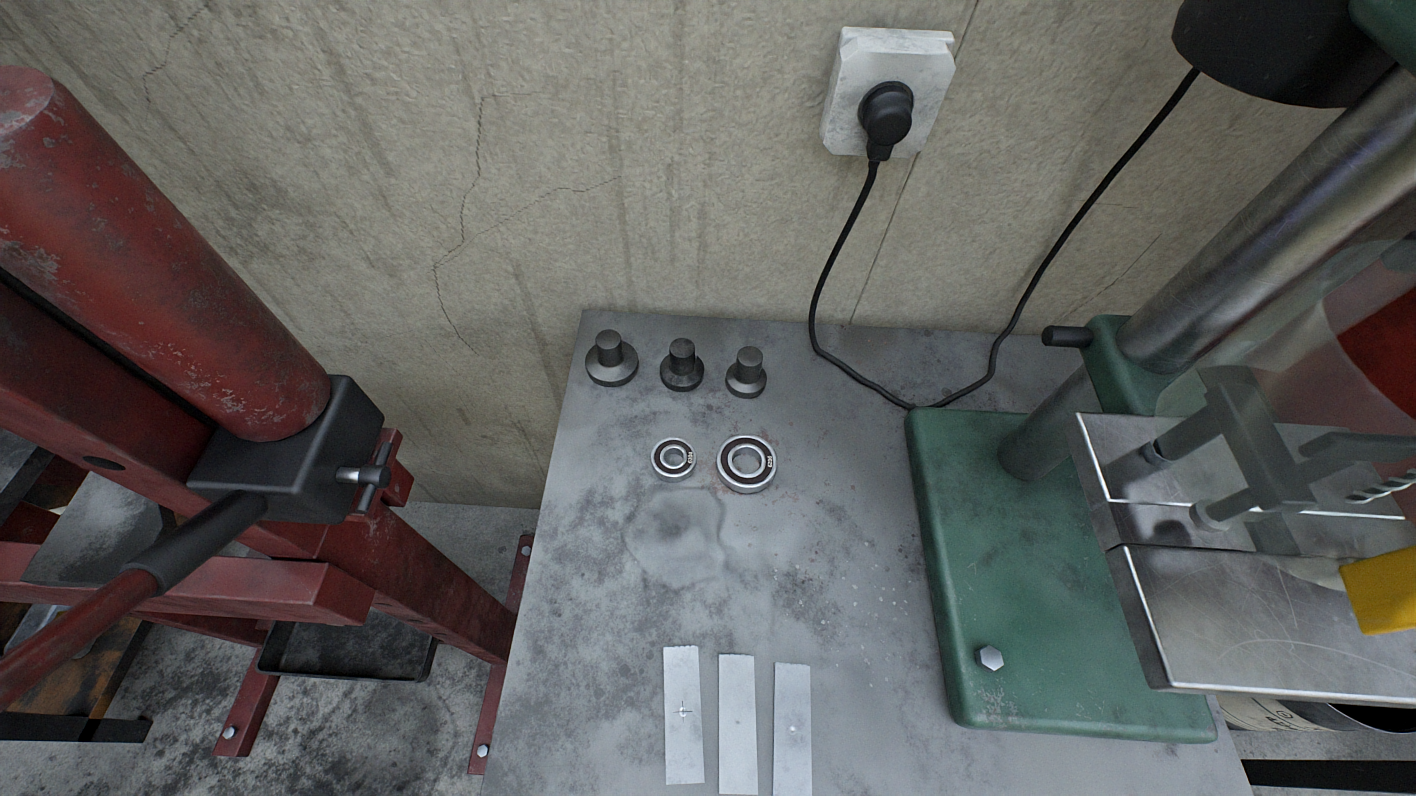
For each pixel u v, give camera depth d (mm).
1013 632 473
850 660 492
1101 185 523
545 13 451
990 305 700
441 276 716
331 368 914
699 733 457
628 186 584
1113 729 438
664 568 532
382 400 991
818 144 532
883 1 430
